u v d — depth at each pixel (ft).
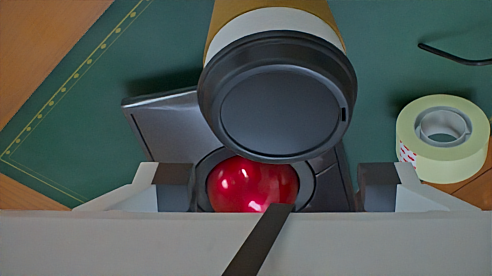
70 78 1.343
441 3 1.237
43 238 0.445
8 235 0.448
